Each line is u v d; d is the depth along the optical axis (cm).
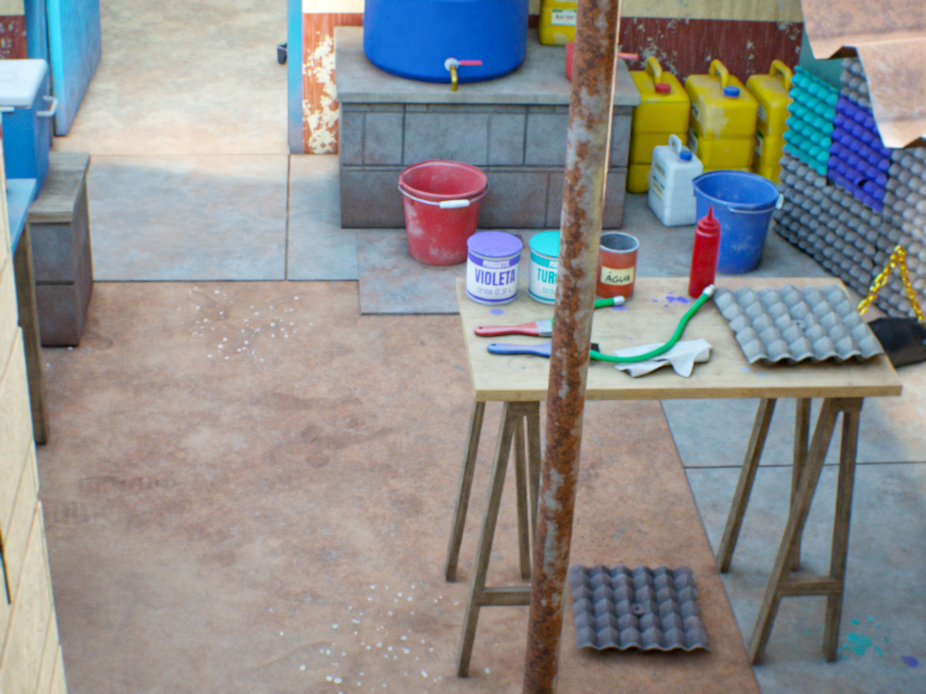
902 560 388.9
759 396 312.6
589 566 384.6
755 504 408.1
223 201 553.3
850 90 497.6
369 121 519.2
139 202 550.3
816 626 365.9
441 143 525.0
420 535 392.9
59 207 443.1
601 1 170.0
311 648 354.4
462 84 520.6
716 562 385.2
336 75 524.0
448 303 494.5
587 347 192.1
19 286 395.7
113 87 645.3
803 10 55.0
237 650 352.5
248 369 457.9
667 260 527.4
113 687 339.5
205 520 394.2
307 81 577.7
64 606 362.3
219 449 421.8
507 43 520.9
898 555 390.7
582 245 184.5
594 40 172.2
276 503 401.9
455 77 503.2
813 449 327.5
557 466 199.5
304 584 374.2
